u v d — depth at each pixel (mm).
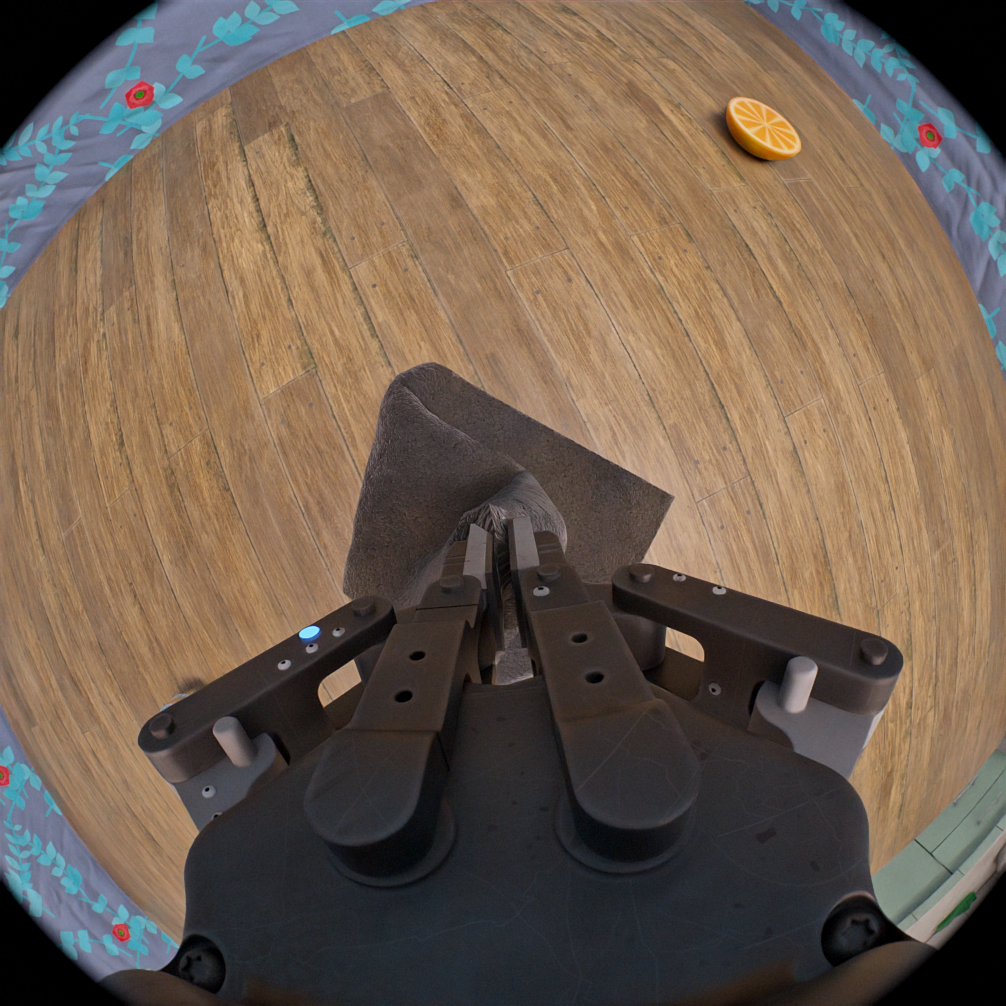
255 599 278
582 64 246
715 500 271
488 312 265
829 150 246
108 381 268
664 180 255
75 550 278
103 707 288
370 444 271
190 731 52
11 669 291
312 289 264
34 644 286
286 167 255
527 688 61
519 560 102
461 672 62
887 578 274
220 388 268
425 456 245
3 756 256
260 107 249
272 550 276
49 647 286
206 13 128
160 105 209
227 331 266
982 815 462
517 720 54
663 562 274
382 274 263
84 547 277
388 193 258
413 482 249
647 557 274
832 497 270
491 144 255
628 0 232
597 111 251
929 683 282
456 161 256
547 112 252
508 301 264
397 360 267
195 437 271
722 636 64
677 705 52
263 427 270
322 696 282
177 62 168
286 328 266
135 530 276
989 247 189
